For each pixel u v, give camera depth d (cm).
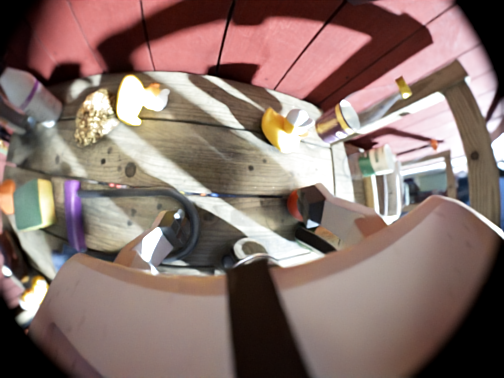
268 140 26.8
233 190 23.2
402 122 31.2
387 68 16.1
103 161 17.3
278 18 14.1
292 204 22.0
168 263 17.9
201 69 25.5
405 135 38.5
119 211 17.1
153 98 18.5
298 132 21.2
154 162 20.2
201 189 21.7
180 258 17.5
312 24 13.9
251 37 18.2
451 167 25.6
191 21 14.5
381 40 11.3
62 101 14.4
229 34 17.6
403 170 103.1
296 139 24.2
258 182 24.7
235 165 24.0
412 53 9.3
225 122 24.9
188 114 23.2
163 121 21.7
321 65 21.9
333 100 31.8
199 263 19.3
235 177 23.7
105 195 15.4
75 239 11.3
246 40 18.8
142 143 20.1
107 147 17.9
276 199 25.1
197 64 24.0
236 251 17.1
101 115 15.4
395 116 19.9
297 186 26.9
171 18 13.2
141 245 5.6
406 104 15.7
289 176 26.8
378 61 15.7
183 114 22.9
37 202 7.8
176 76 23.8
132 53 17.8
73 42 8.5
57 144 13.6
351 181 44.3
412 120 27.7
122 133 19.1
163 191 18.6
